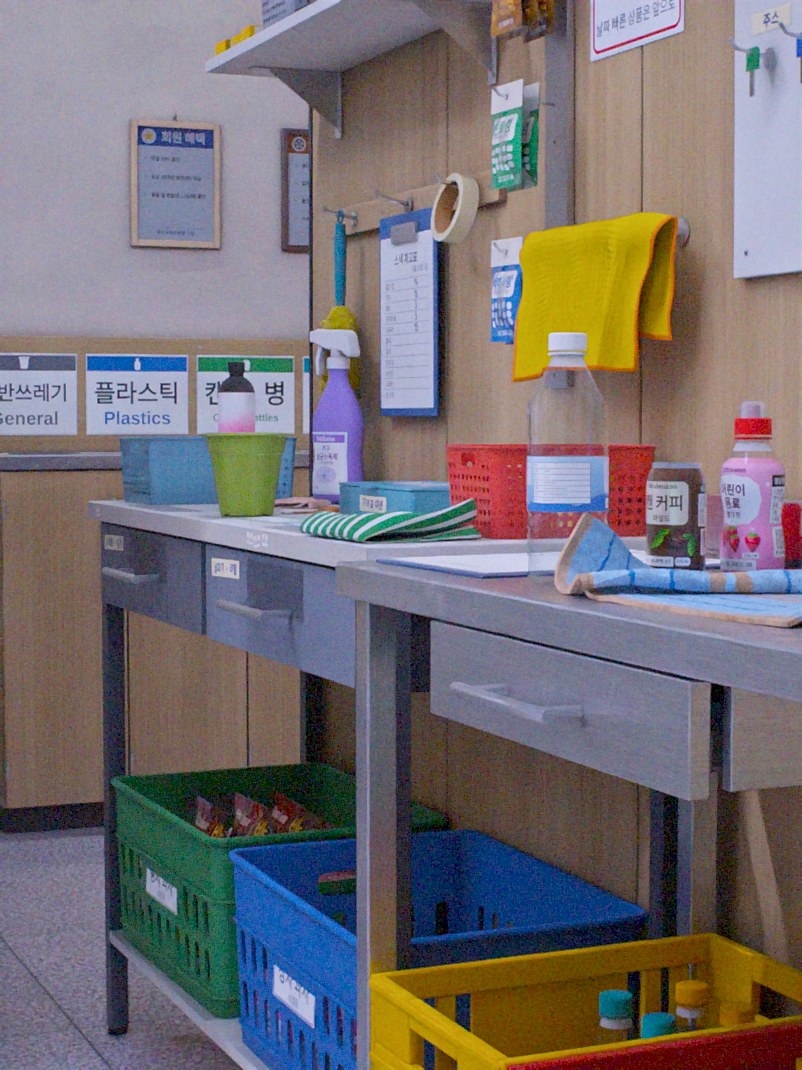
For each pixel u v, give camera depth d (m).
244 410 2.796
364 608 1.958
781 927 2.051
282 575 2.308
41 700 4.647
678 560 1.735
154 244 5.196
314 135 3.264
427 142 2.842
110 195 5.159
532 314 2.374
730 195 2.111
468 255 2.723
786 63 1.985
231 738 4.837
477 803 2.734
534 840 2.575
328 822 2.974
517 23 2.390
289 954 2.380
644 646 1.413
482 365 2.689
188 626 2.661
